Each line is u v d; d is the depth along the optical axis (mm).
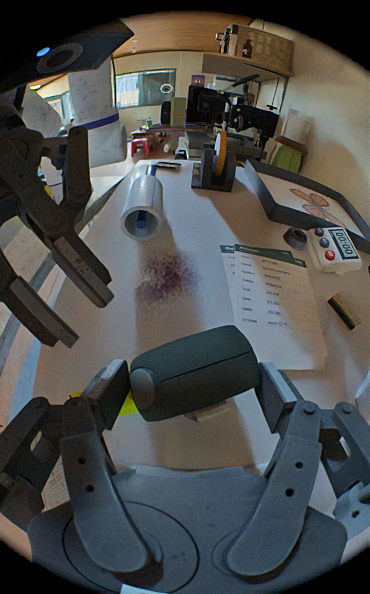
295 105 389
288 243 225
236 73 470
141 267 191
